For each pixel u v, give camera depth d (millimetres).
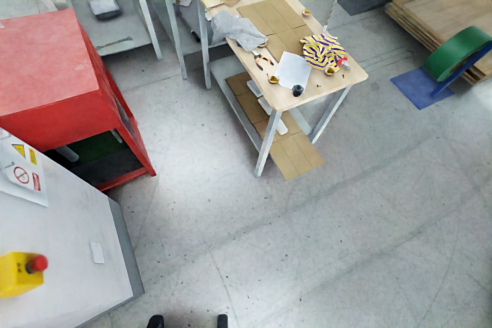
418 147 1958
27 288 559
